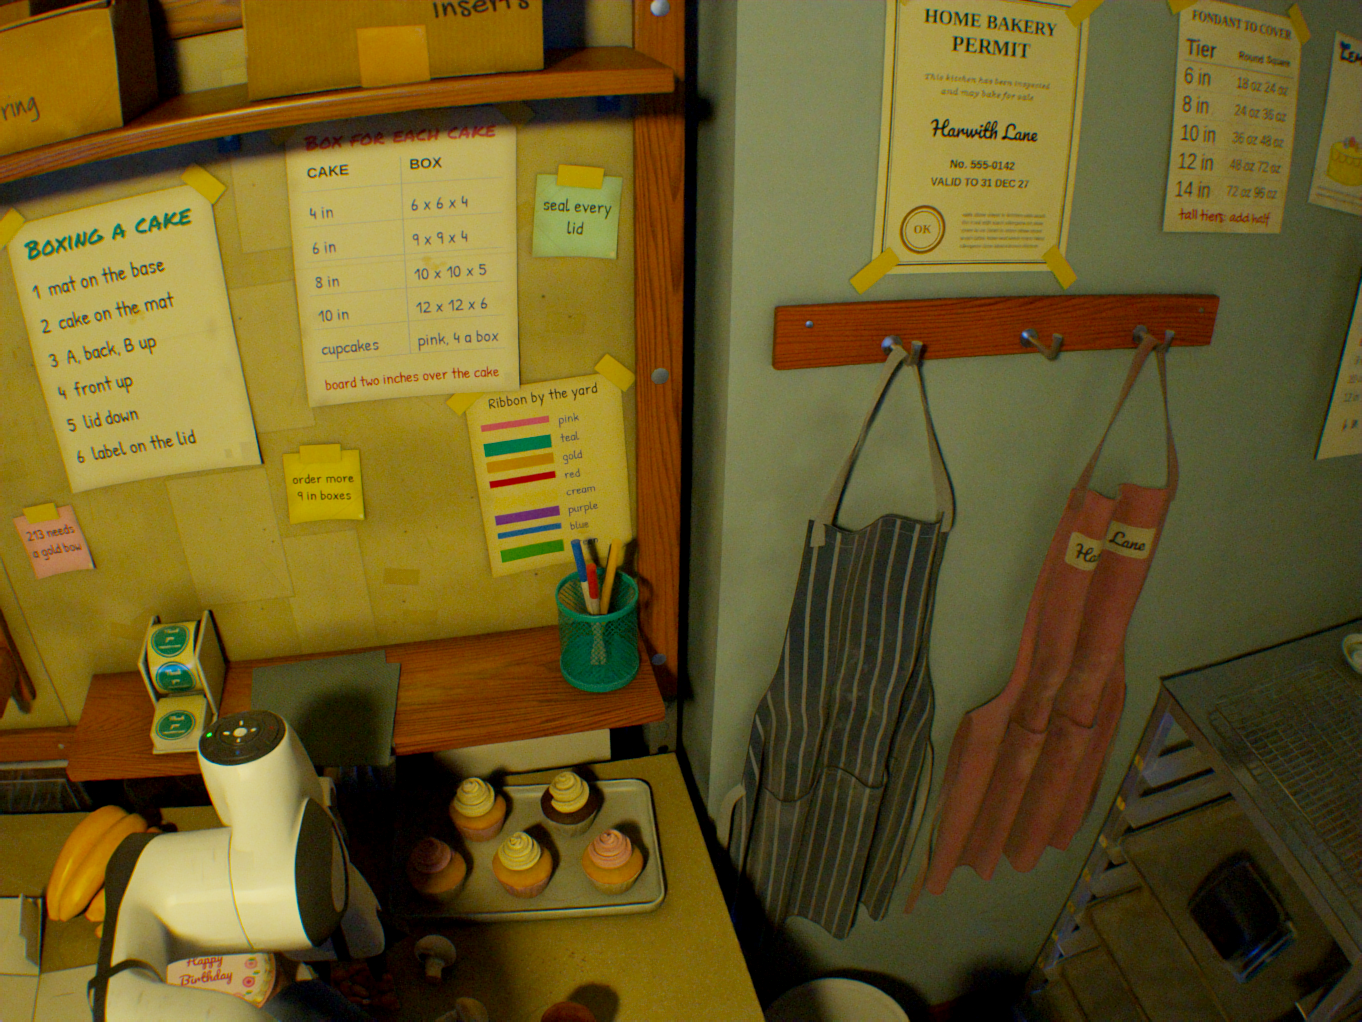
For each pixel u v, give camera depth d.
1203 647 1.310
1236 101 0.857
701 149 0.906
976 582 1.124
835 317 0.895
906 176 0.845
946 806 1.304
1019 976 1.749
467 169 0.830
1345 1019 1.022
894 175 0.843
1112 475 1.086
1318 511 1.224
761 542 1.026
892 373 0.953
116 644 1.003
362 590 1.035
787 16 0.750
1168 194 0.900
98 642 0.997
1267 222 0.944
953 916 1.533
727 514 0.999
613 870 1.029
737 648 1.096
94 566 0.948
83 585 0.957
